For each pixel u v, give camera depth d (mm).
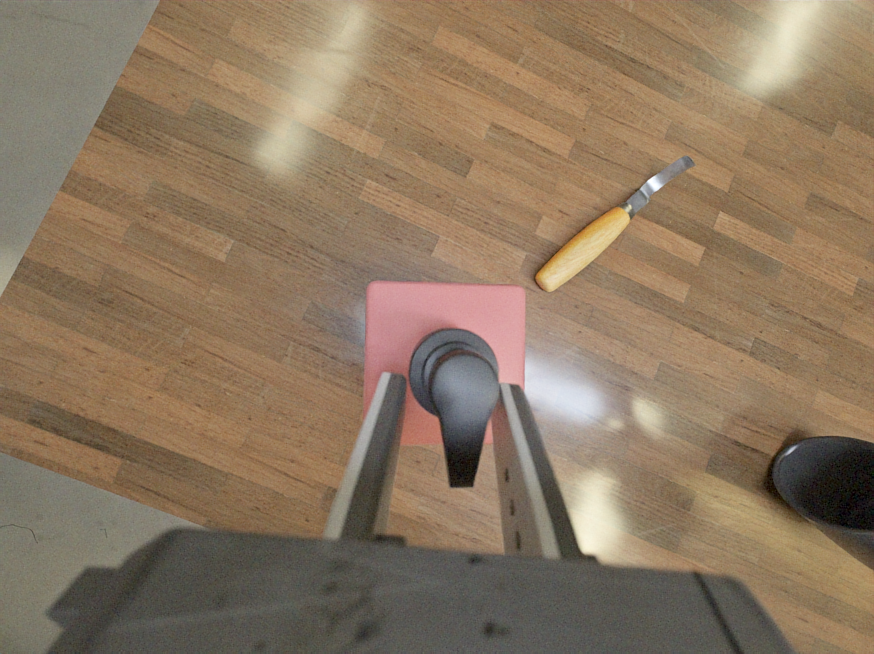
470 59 279
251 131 262
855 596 293
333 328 262
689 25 297
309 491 256
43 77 953
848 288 302
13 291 244
